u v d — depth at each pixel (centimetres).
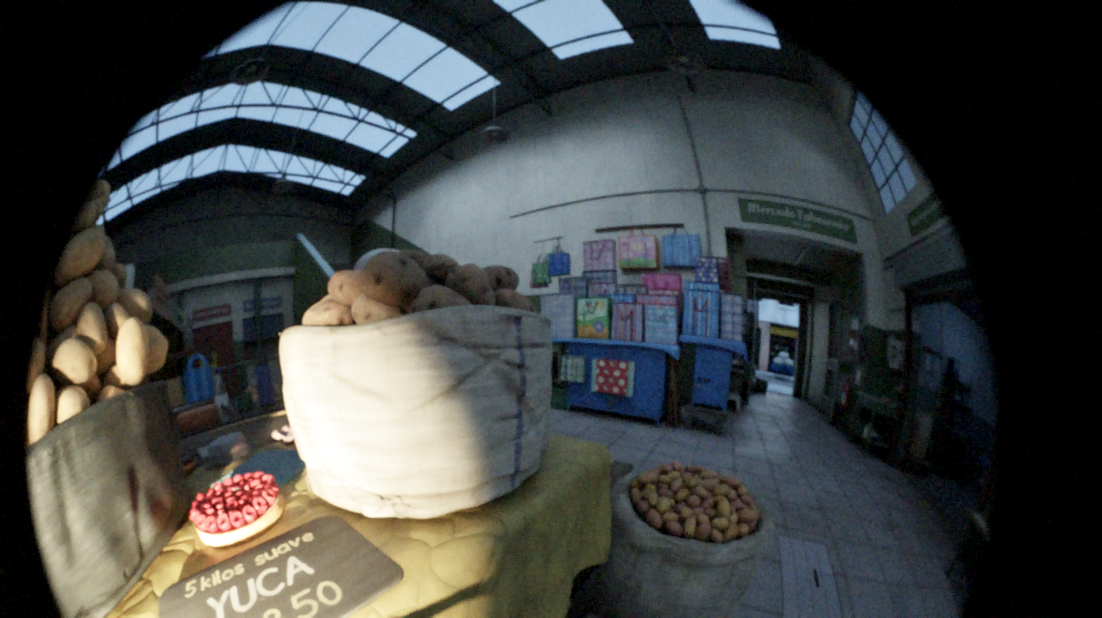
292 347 26.8
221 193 451.6
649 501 64.6
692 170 296.8
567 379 373.1
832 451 232.5
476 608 31.4
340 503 33.6
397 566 25.3
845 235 173.1
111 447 10.6
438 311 26.1
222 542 24.2
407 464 29.5
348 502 33.3
